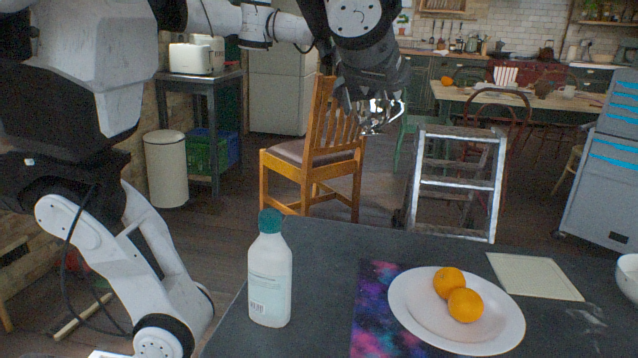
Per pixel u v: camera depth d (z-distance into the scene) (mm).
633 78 2183
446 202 3090
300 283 786
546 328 703
